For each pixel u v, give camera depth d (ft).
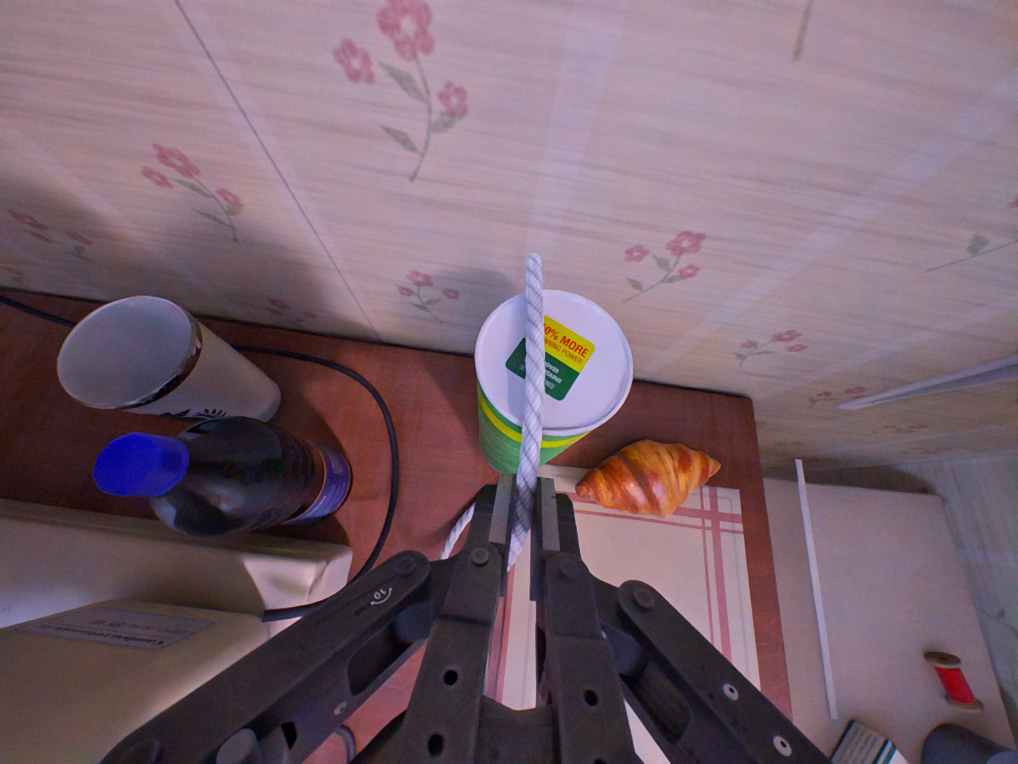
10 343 0.959
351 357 1.039
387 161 0.483
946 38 0.294
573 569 0.284
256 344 1.025
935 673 1.264
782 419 1.331
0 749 0.254
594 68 0.352
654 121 0.392
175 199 0.601
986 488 1.451
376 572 0.270
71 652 0.386
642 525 0.947
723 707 0.203
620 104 0.380
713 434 1.060
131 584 0.590
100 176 0.568
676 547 0.935
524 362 0.450
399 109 0.414
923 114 0.350
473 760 0.175
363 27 0.342
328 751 0.727
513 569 0.878
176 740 0.168
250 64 0.384
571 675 0.199
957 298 0.595
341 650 0.217
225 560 0.616
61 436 0.889
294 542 0.781
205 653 0.444
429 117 0.419
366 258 0.698
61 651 0.384
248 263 0.764
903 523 1.454
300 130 0.454
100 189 0.597
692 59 0.334
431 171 0.490
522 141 0.433
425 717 0.175
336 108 0.421
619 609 0.264
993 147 0.368
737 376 1.012
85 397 0.594
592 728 0.177
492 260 0.657
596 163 0.449
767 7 0.293
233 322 1.048
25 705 0.297
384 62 0.369
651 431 1.045
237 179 0.543
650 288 0.678
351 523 0.884
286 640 0.217
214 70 0.394
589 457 1.000
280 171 0.520
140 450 0.406
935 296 0.597
